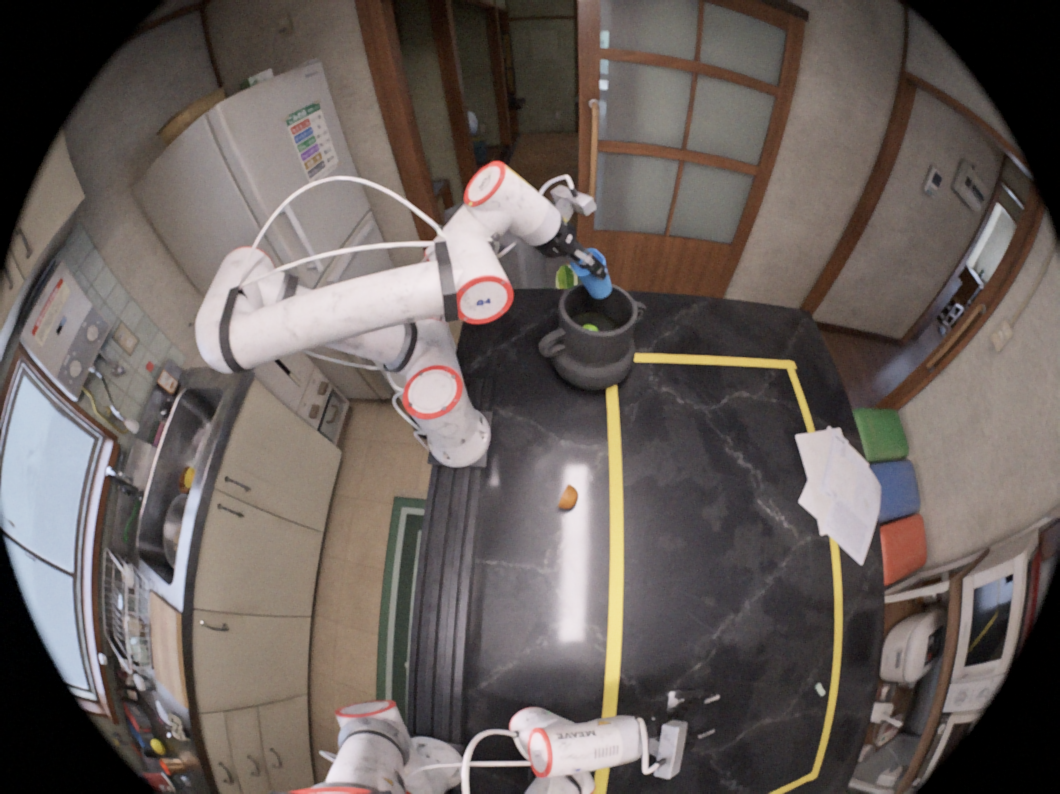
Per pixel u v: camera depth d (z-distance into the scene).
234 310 0.342
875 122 0.617
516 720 0.381
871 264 1.362
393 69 0.862
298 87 0.639
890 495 0.806
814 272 1.576
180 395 0.896
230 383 0.888
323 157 0.933
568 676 0.558
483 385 0.887
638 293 1.079
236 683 0.583
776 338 0.964
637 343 0.972
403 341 0.639
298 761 0.635
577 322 0.937
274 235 0.830
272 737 0.592
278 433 1.114
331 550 1.418
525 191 0.433
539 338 0.998
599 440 0.828
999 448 0.337
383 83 0.914
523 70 3.206
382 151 1.236
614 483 0.772
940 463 0.692
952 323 2.074
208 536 0.701
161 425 0.804
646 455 0.801
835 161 0.933
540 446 0.830
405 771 0.289
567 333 0.757
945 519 0.597
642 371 0.922
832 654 0.466
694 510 0.722
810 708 0.398
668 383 0.898
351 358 1.452
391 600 1.297
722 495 0.733
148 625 0.399
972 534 0.407
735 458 0.776
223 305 0.331
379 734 0.286
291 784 0.489
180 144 0.409
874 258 1.315
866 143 0.751
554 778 0.274
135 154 0.360
